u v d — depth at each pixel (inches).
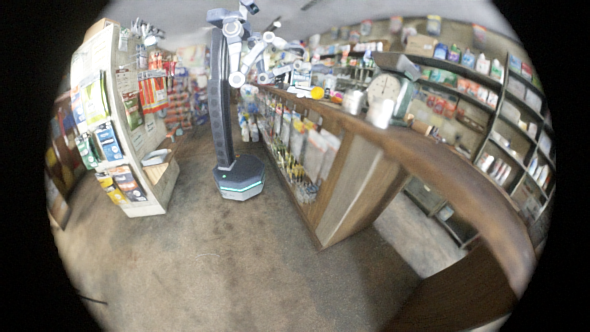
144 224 27.81
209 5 45.29
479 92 21.57
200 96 120.40
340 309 22.92
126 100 14.49
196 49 138.94
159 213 33.22
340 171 25.14
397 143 12.07
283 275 29.56
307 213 41.07
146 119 26.41
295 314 21.52
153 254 22.34
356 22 70.83
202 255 28.53
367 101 27.61
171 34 70.57
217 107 32.83
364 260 34.86
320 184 32.22
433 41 29.81
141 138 24.60
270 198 51.32
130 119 17.16
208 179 53.21
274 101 47.17
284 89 47.84
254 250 33.93
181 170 53.98
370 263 33.98
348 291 26.99
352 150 21.54
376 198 28.76
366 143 18.72
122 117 15.30
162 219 32.33
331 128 25.47
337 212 27.38
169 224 32.05
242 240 35.62
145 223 28.26
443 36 27.48
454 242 37.75
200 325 13.69
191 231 33.12
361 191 21.56
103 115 9.20
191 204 41.02
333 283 28.89
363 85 76.04
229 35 17.52
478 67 16.76
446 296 11.35
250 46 29.95
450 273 16.95
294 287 27.27
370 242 40.38
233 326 16.30
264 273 29.14
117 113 13.15
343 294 26.32
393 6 34.58
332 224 29.51
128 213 25.61
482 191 7.46
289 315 21.16
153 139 31.52
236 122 118.24
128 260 16.09
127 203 22.47
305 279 29.36
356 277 30.35
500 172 19.43
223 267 27.77
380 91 23.84
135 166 22.04
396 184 30.91
